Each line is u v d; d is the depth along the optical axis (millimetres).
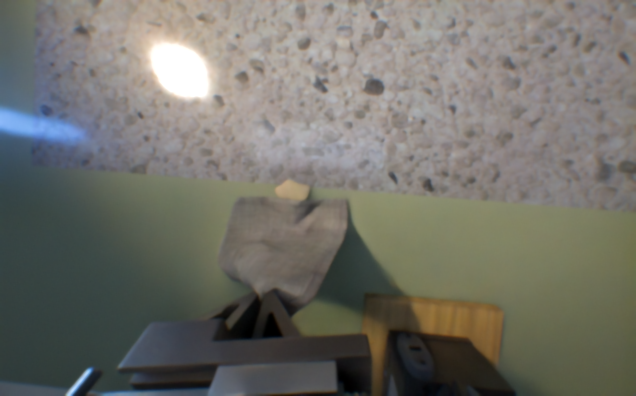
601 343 268
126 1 272
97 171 283
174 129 276
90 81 277
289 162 272
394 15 261
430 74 262
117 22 273
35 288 293
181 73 273
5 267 293
